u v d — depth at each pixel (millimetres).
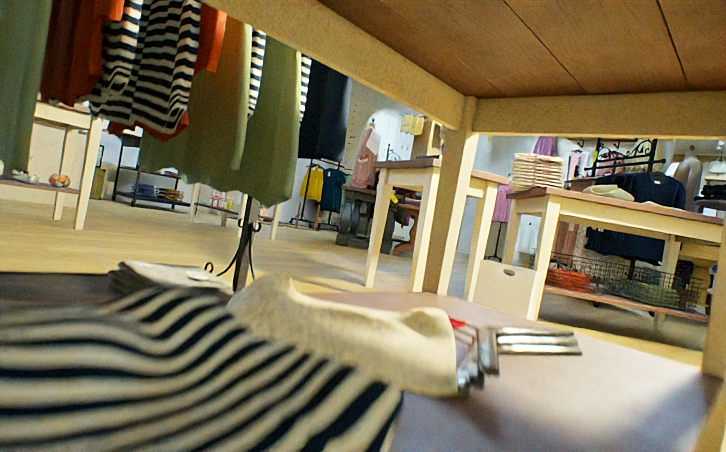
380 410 304
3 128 719
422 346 653
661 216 2556
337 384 321
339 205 9107
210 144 1062
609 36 758
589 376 674
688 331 3476
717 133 887
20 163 673
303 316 582
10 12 805
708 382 778
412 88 1057
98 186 5926
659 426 514
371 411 303
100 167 6062
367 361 540
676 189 3882
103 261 2089
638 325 3288
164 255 2560
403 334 690
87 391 297
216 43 883
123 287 1143
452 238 1247
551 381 613
